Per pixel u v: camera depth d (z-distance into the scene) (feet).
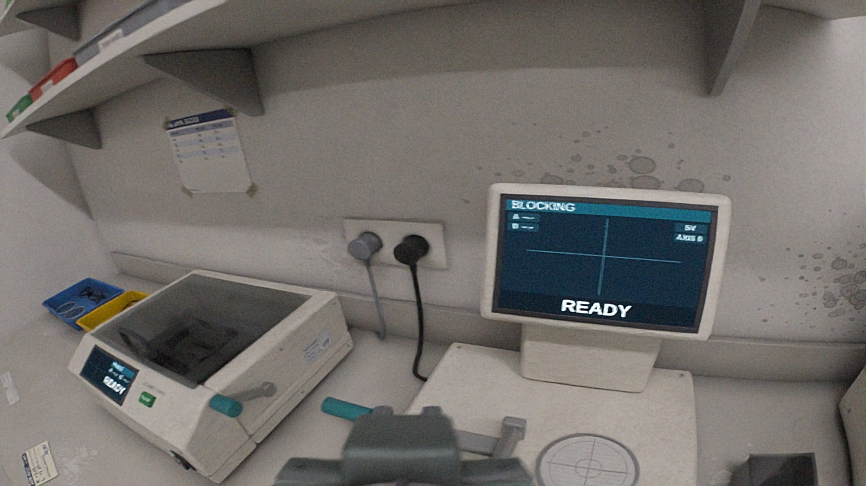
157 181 2.447
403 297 2.090
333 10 1.142
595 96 1.257
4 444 1.207
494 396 1.372
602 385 1.301
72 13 1.906
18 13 1.438
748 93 1.030
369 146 1.700
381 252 1.932
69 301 2.837
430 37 1.352
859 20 0.638
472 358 1.590
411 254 1.734
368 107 1.602
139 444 1.427
